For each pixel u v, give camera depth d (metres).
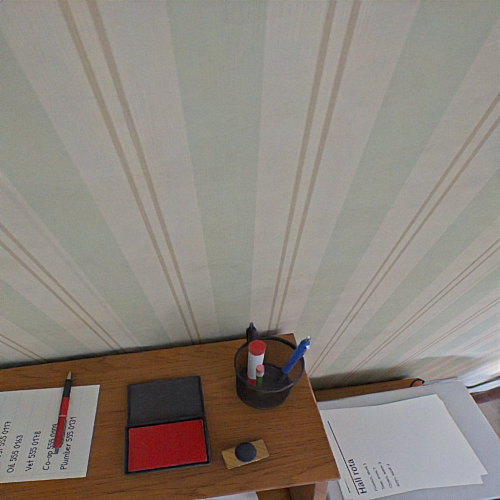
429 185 0.239
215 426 0.370
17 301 0.310
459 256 0.337
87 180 0.199
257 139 0.188
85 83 0.151
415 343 0.603
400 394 0.652
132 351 0.463
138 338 0.424
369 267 0.334
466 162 0.223
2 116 0.160
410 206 0.257
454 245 0.317
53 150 0.179
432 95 0.177
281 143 0.192
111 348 0.444
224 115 0.173
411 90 0.173
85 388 0.403
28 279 0.281
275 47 0.148
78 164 0.188
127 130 0.174
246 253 0.286
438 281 0.383
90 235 0.242
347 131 0.191
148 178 0.203
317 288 0.361
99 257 0.266
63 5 0.126
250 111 0.173
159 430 0.357
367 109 0.180
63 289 0.301
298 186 0.224
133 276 0.297
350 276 0.346
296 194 0.231
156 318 0.379
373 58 0.157
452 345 0.648
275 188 0.223
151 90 0.158
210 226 0.249
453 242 0.312
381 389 0.830
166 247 0.265
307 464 0.343
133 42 0.140
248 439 0.361
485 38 0.155
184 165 0.198
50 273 0.277
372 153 0.207
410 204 0.255
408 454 0.585
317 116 0.180
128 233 0.245
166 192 0.215
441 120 0.192
